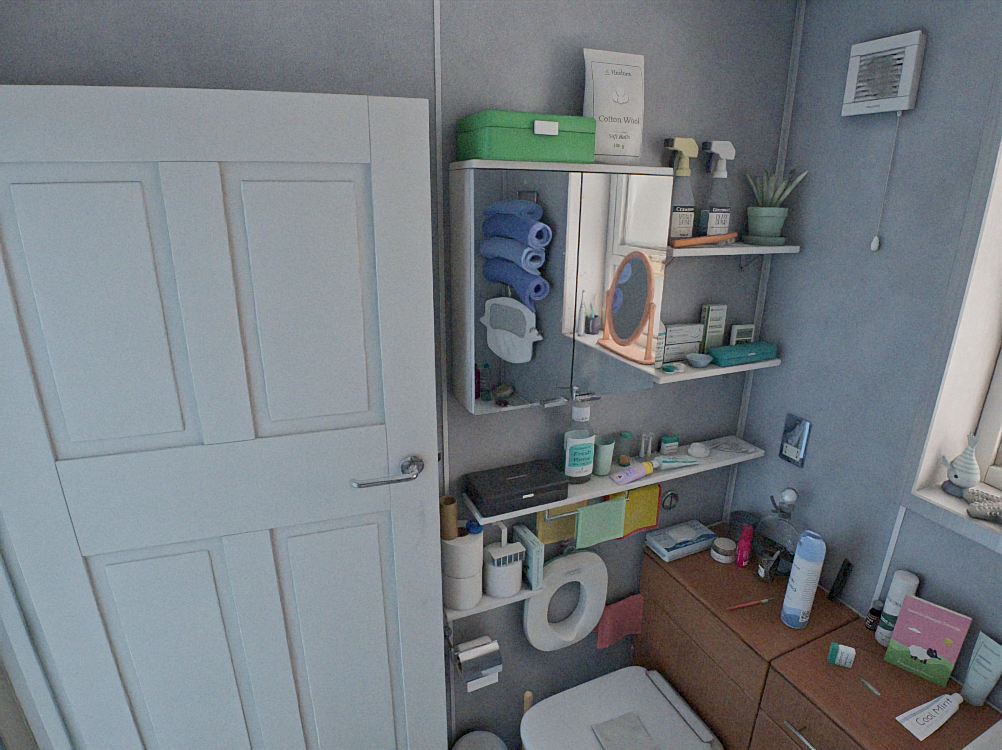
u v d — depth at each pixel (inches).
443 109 43.17
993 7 39.17
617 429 60.40
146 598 41.35
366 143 36.66
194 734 46.36
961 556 46.24
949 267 44.79
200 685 45.11
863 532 54.75
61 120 30.85
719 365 57.48
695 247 52.01
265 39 36.97
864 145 50.10
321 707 49.79
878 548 53.39
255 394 39.61
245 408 39.38
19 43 31.69
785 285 60.20
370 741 52.94
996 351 49.11
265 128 34.47
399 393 42.81
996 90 39.84
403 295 40.60
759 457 66.40
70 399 35.58
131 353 35.99
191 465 39.33
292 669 47.61
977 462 51.87
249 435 40.06
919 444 48.67
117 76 34.24
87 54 33.26
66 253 33.07
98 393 36.04
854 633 53.15
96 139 31.71
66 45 32.68
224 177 34.82
